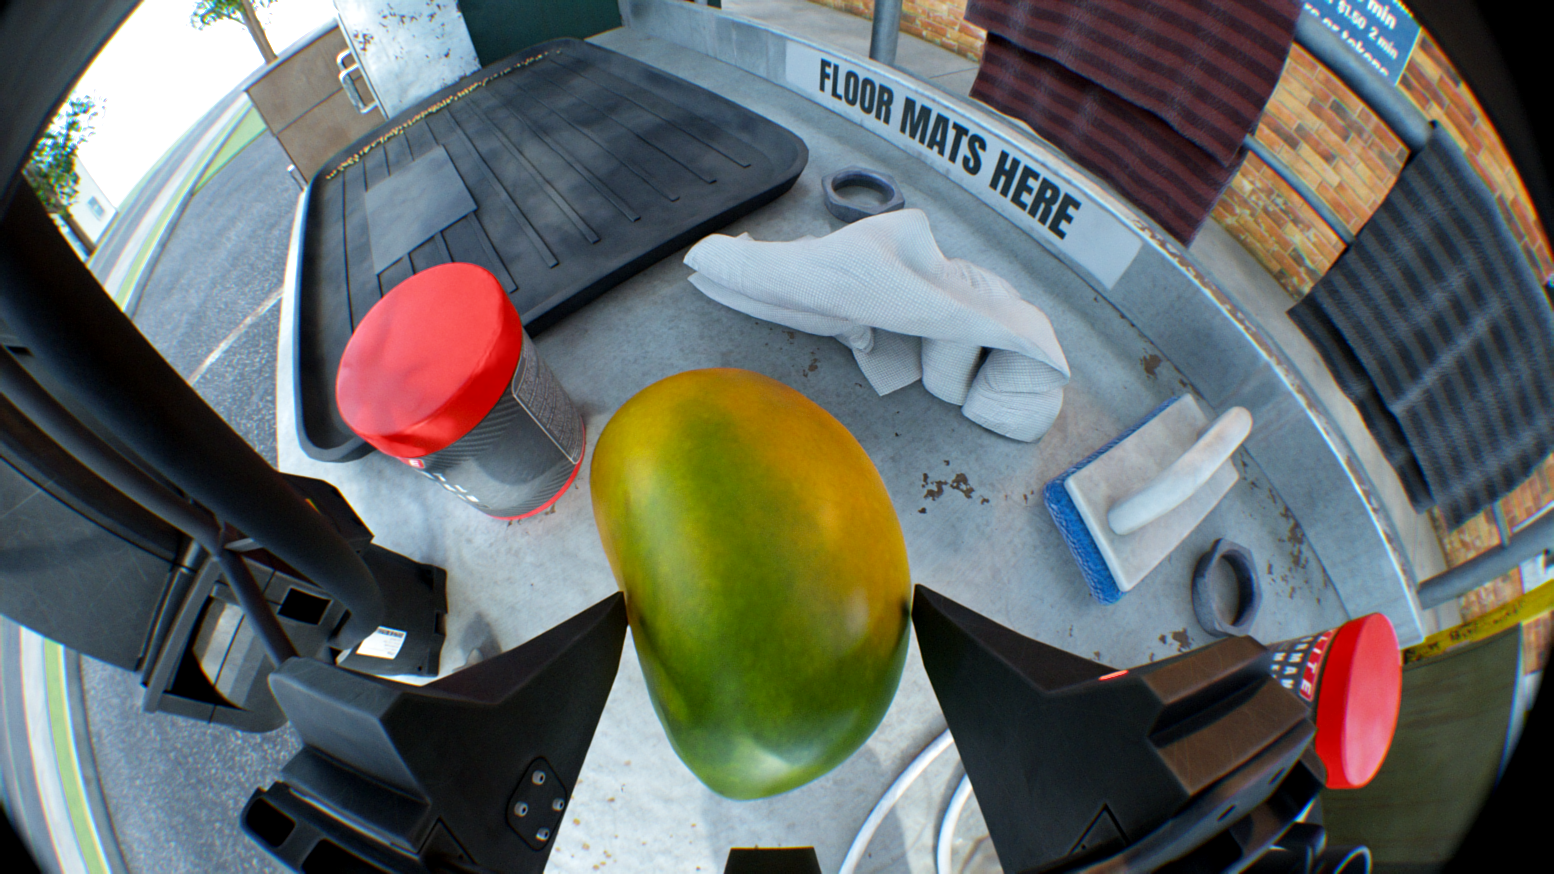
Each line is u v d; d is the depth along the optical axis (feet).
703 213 0.893
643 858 0.438
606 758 0.512
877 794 0.474
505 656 0.254
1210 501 0.542
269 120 2.783
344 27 1.070
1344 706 0.167
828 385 0.774
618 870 0.427
